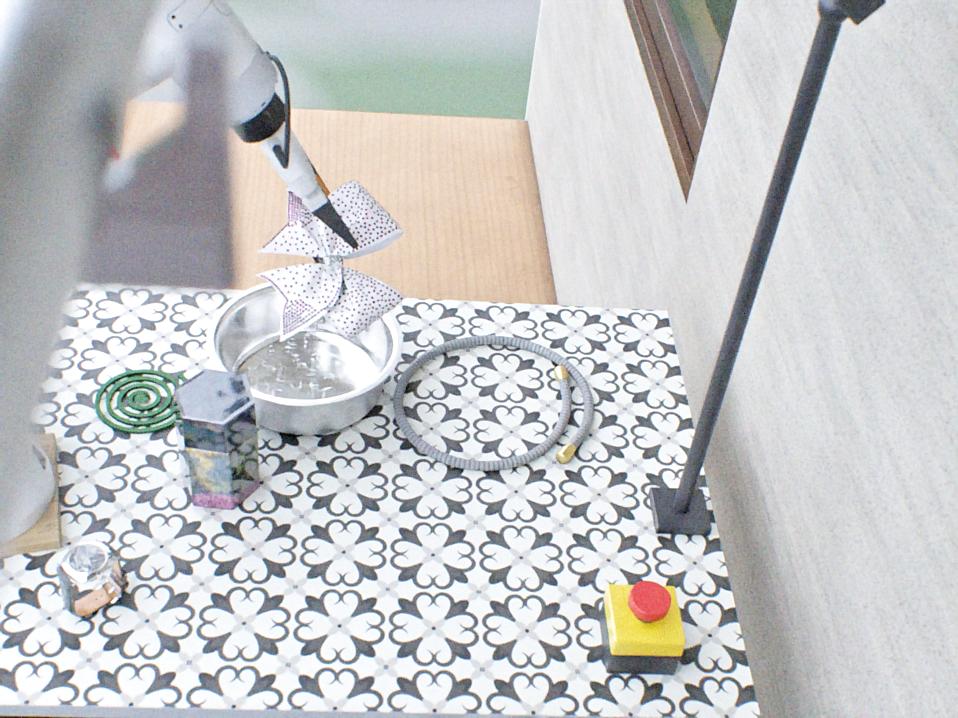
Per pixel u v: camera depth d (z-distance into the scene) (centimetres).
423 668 117.4
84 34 18.4
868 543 113.0
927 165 103.4
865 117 116.3
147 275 21.7
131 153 20.9
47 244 15.2
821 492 124.5
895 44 110.2
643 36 209.2
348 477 134.4
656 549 130.7
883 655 109.2
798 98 99.2
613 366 151.6
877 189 113.2
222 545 126.0
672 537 132.2
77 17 18.4
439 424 141.6
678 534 132.3
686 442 143.0
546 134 311.0
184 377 143.0
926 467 102.1
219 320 140.4
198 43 18.8
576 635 121.7
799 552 130.1
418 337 152.4
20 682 112.5
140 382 142.3
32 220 15.2
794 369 133.0
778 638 135.6
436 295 287.5
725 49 161.3
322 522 129.4
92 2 19.0
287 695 114.0
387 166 325.1
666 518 132.5
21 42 17.4
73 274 15.8
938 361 100.5
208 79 19.2
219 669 115.3
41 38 17.6
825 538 123.1
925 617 101.5
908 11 107.8
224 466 124.8
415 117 344.2
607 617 119.0
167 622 118.6
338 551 126.8
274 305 146.9
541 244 305.8
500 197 319.2
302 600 121.9
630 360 152.7
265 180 315.5
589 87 255.1
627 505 135.0
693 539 132.2
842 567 118.7
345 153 327.8
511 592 124.9
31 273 14.6
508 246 303.9
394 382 146.1
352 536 128.4
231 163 20.2
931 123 102.9
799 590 129.8
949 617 97.5
